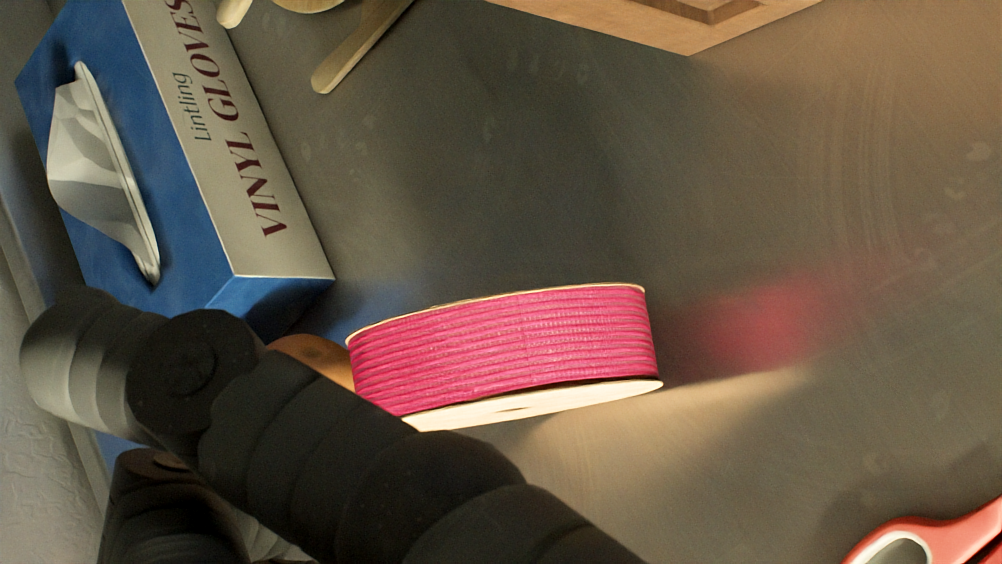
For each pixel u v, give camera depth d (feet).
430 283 2.326
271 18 2.626
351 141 2.466
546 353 1.704
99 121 2.606
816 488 1.827
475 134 2.258
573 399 1.902
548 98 2.151
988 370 1.670
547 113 2.153
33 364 0.529
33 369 0.529
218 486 0.488
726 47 1.929
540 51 2.164
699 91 1.959
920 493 1.727
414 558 0.420
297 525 0.464
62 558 2.350
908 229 1.742
